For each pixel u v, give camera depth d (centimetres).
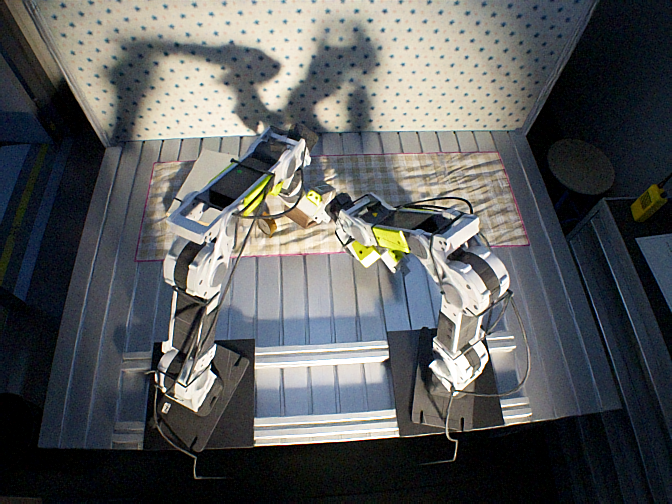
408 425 84.7
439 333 71.1
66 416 86.9
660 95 160.7
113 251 106.4
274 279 104.6
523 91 119.5
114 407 87.6
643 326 104.5
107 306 99.2
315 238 110.8
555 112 239.8
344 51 104.5
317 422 85.0
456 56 107.8
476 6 95.3
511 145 130.8
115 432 82.1
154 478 149.0
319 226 112.7
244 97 114.8
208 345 71.0
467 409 85.7
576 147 179.0
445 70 111.6
